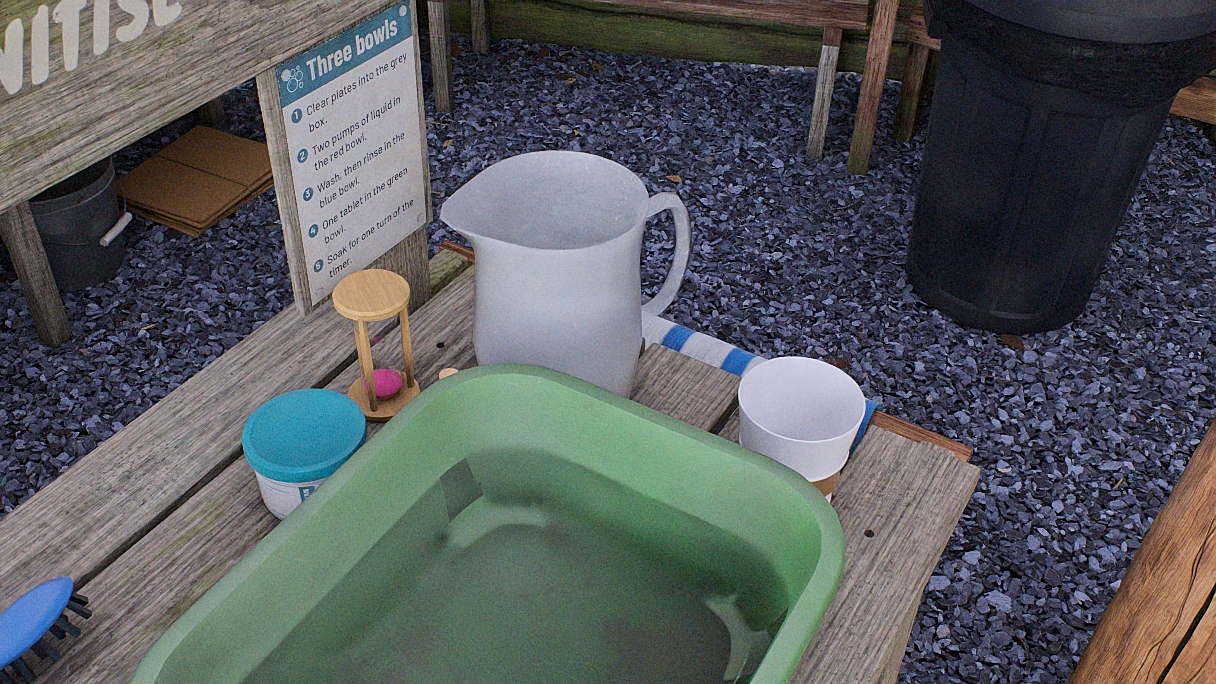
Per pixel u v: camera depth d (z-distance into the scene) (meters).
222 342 2.286
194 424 0.949
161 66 0.734
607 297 1.158
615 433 0.795
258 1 0.785
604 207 2.680
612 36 3.232
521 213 2.664
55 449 2.055
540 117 2.988
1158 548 1.083
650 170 2.813
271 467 0.829
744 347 2.331
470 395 0.807
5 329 2.302
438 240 2.575
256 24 0.791
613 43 3.245
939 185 2.284
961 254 2.301
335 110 0.907
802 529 0.729
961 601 1.863
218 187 2.631
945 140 2.227
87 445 2.072
